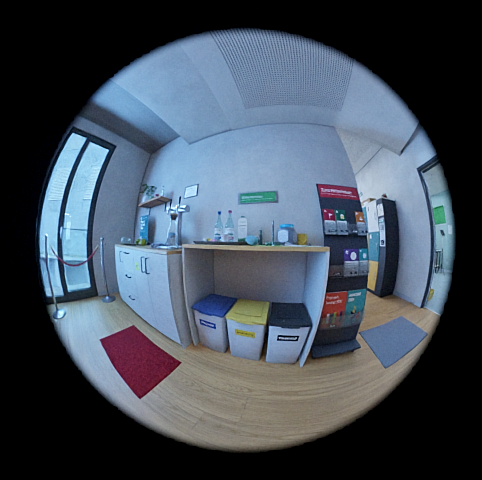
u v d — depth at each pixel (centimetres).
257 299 106.9
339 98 39.9
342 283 69.7
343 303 65.1
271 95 64.6
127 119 63.7
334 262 74.5
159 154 165.8
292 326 59.8
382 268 113.8
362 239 69.4
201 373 48.6
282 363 60.4
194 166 134.2
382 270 113.1
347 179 85.3
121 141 95.2
